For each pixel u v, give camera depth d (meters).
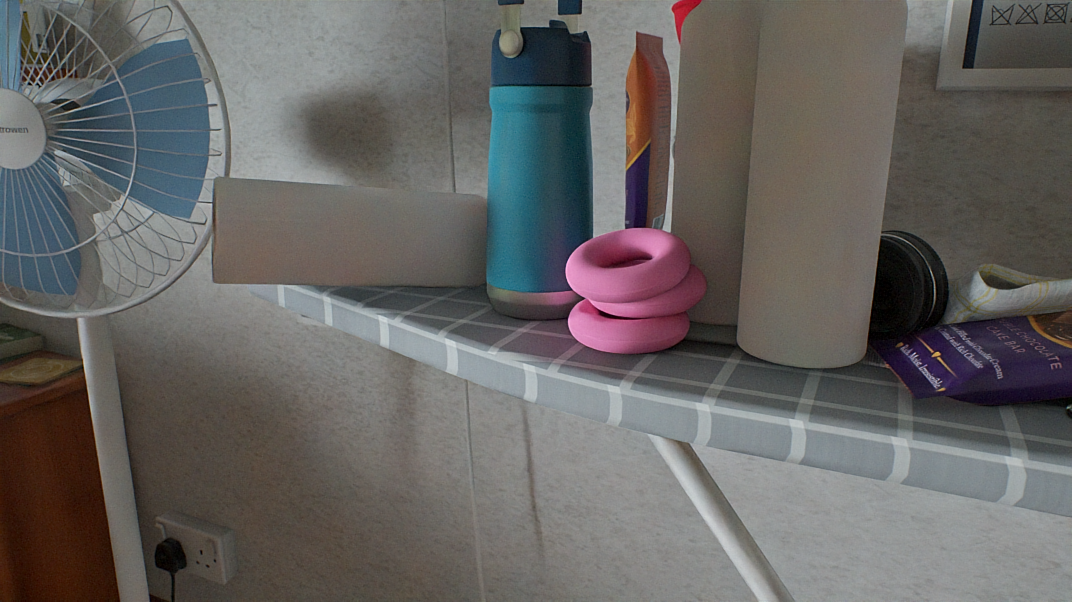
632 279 0.421
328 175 0.989
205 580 1.301
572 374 0.420
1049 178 0.661
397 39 0.900
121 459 0.935
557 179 0.486
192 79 0.760
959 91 0.674
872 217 0.401
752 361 0.437
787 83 0.390
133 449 1.301
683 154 0.488
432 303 0.553
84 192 0.852
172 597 1.264
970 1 0.647
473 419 0.982
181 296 1.161
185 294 1.156
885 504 0.785
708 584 0.894
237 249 0.493
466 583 1.052
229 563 1.235
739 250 0.481
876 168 0.394
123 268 1.203
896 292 0.448
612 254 0.470
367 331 0.542
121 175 0.770
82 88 0.839
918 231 0.713
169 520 1.256
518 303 0.506
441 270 0.557
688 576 0.902
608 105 0.811
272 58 0.984
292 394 1.110
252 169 1.042
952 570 0.772
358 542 1.123
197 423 1.214
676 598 0.916
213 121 1.051
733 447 0.380
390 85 0.918
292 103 0.987
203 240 0.816
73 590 1.220
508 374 0.444
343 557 1.144
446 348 0.480
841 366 0.420
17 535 1.127
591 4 0.793
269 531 1.201
